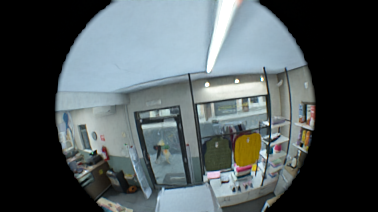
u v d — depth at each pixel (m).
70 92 0.963
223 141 1.857
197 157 2.479
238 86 2.251
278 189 1.382
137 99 2.541
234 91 2.271
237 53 0.942
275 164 1.646
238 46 0.778
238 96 2.268
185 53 0.880
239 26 0.485
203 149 2.041
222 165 1.887
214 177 2.101
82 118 2.892
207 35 0.608
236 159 1.865
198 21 0.454
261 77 2.004
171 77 1.693
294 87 1.522
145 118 2.558
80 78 0.759
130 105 2.577
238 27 0.497
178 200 1.185
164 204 1.103
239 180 2.057
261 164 1.962
